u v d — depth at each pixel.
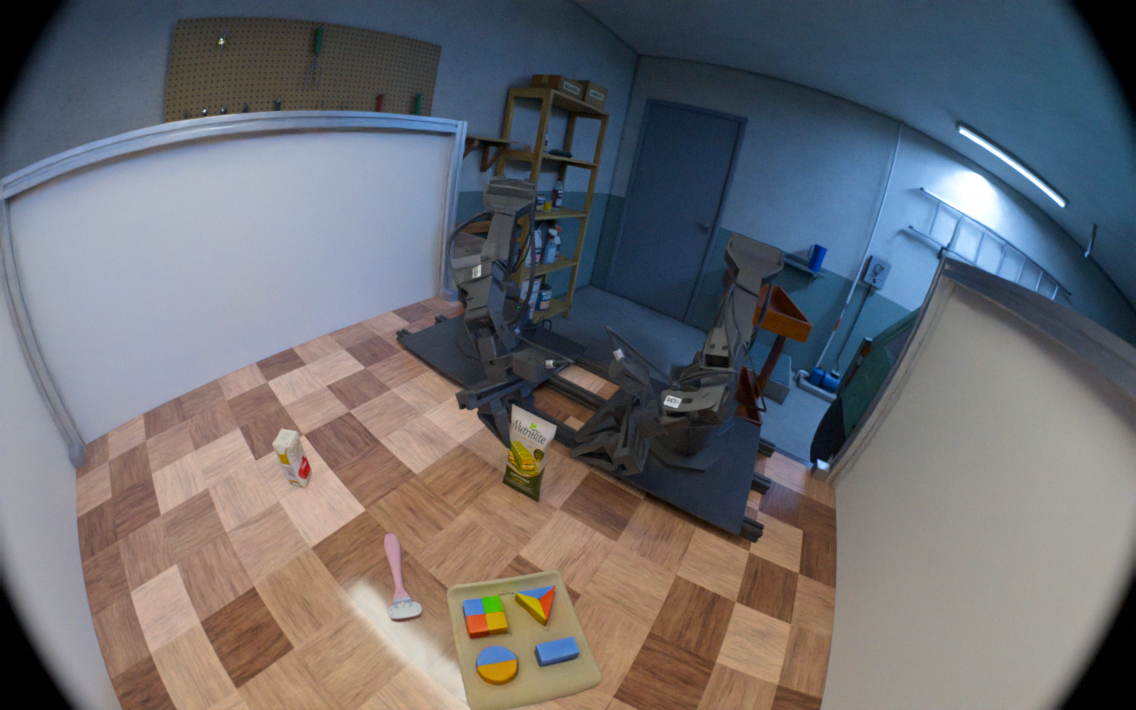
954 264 0.424
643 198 3.468
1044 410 0.166
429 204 1.070
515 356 0.496
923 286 2.210
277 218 0.667
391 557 0.443
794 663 0.360
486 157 2.061
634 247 3.706
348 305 0.960
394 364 0.877
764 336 3.252
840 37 1.232
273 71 0.846
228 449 0.506
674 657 0.387
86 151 0.180
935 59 0.843
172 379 0.529
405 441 0.669
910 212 2.098
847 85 1.805
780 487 0.723
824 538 0.593
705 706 0.316
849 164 2.290
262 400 0.645
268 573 0.356
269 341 0.764
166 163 0.371
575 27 2.079
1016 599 0.102
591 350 2.809
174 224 0.441
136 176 0.319
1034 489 0.147
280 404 0.654
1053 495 0.114
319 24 0.875
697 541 0.581
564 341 1.072
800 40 1.509
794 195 2.674
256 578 0.340
